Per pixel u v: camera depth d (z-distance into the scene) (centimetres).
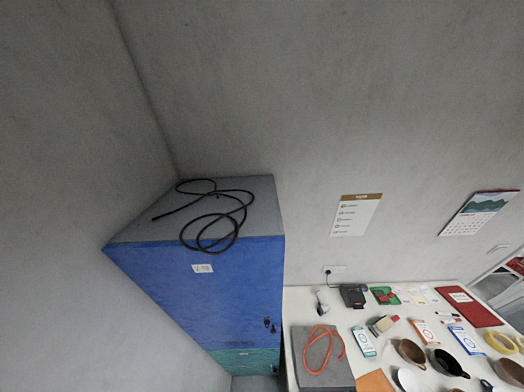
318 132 57.7
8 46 23.0
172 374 56.6
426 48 44.8
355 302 102.4
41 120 26.1
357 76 48.3
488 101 52.5
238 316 55.8
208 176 67.7
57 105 28.2
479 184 71.2
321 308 102.3
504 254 102.2
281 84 49.3
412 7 40.3
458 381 76.7
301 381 75.9
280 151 61.7
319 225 85.5
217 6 39.9
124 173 41.1
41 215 25.5
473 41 44.0
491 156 63.6
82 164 31.7
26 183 24.1
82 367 30.0
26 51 24.8
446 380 77.2
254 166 65.2
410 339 91.3
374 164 65.2
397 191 73.0
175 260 36.0
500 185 71.6
